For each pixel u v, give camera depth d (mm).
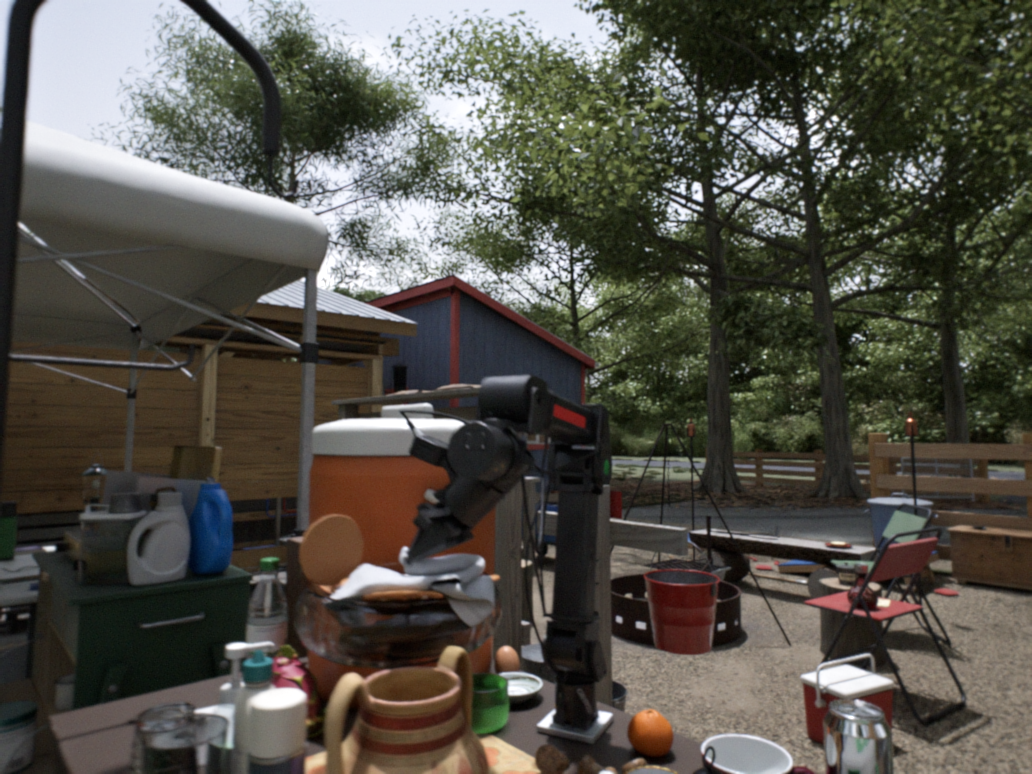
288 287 10067
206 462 2242
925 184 14277
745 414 41671
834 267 14373
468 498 766
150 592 1733
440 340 10031
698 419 46155
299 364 5646
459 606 747
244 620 1896
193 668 1799
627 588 4908
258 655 715
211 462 2202
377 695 660
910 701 2983
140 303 3469
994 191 14102
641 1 13624
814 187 13300
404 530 1012
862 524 9869
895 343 38021
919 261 14664
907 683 3475
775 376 43304
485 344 10134
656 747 847
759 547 5487
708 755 780
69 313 3562
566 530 962
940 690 3389
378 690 660
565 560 952
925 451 6487
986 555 5693
